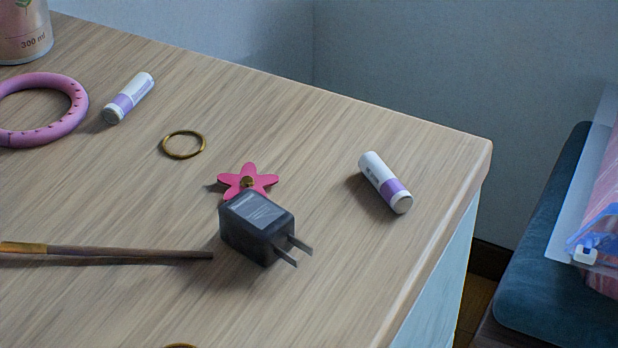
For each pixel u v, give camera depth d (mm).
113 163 606
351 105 656
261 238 515
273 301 513
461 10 1327
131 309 508
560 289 975
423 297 576
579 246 899
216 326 499
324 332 496
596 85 1291
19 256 540
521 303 966
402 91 1468
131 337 493
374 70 1470
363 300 514
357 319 503
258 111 651
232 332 496
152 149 618
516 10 1283
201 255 536
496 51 1340
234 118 644
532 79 1338
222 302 513
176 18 1092
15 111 652
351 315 505
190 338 493
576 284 980
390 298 515
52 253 535
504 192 1489
